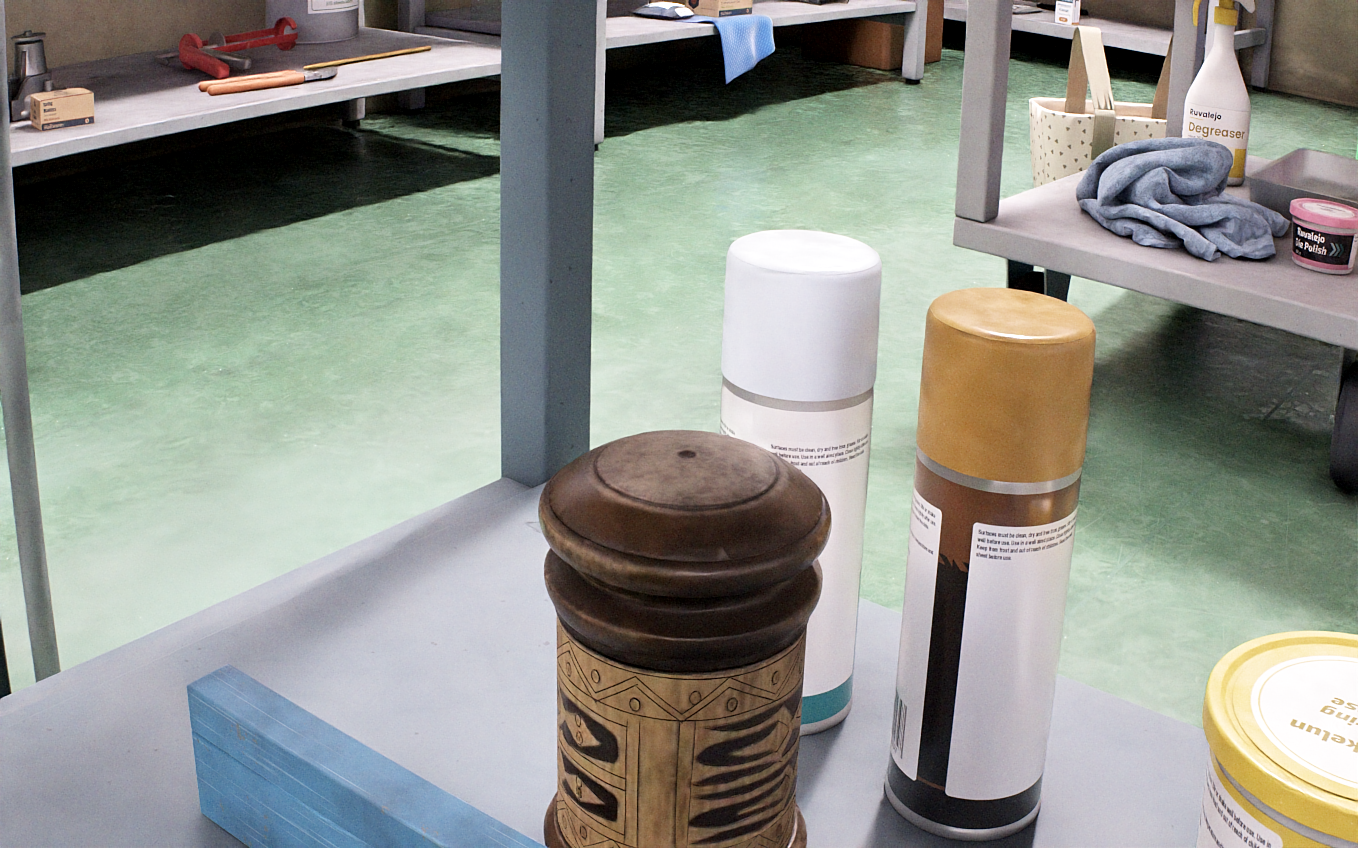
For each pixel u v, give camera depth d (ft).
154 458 4.767
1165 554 4.430
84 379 5.406
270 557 4.175
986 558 1.728
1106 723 2.091
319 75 7.571
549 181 2.647
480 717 2.054
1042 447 1.688
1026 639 1.761
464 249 7.221
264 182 8.431
